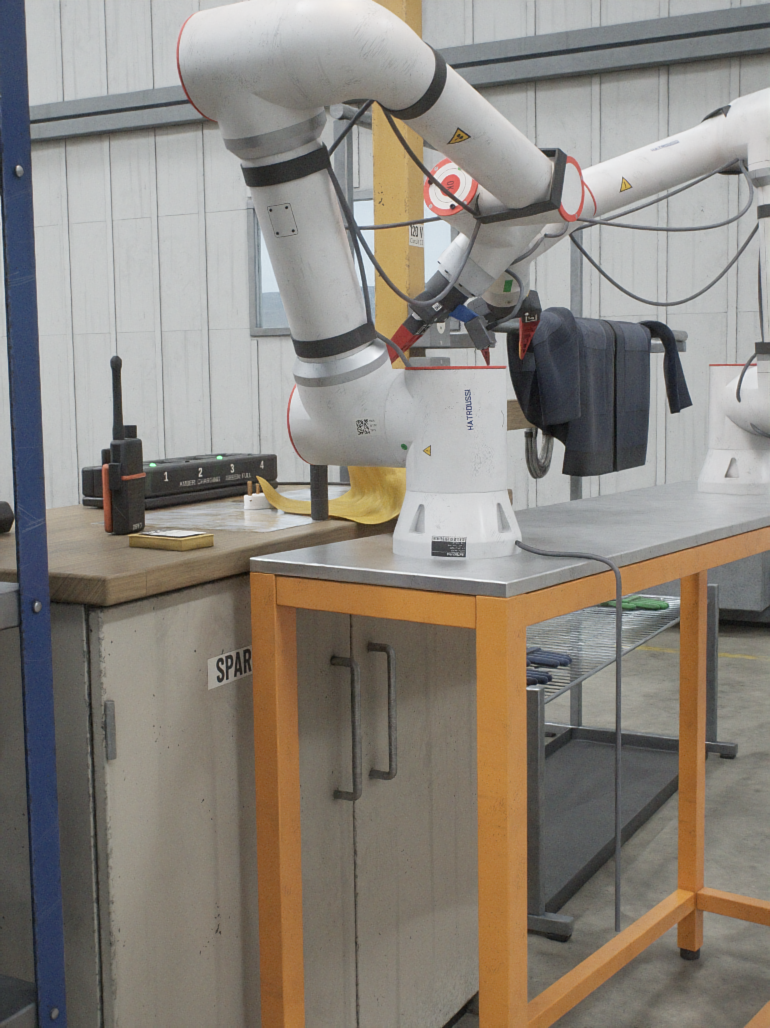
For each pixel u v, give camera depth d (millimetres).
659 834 3213
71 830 1381
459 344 2595
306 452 1599
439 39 6210
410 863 1979
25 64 1216
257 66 1354
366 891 1859
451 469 1476
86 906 1382
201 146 6878
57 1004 1301
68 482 7526
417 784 1990
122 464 1639
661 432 5896
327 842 1758
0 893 1438
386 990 1925
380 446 1529
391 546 1588
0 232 7579
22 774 1406
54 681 1372
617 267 5921
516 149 1539
